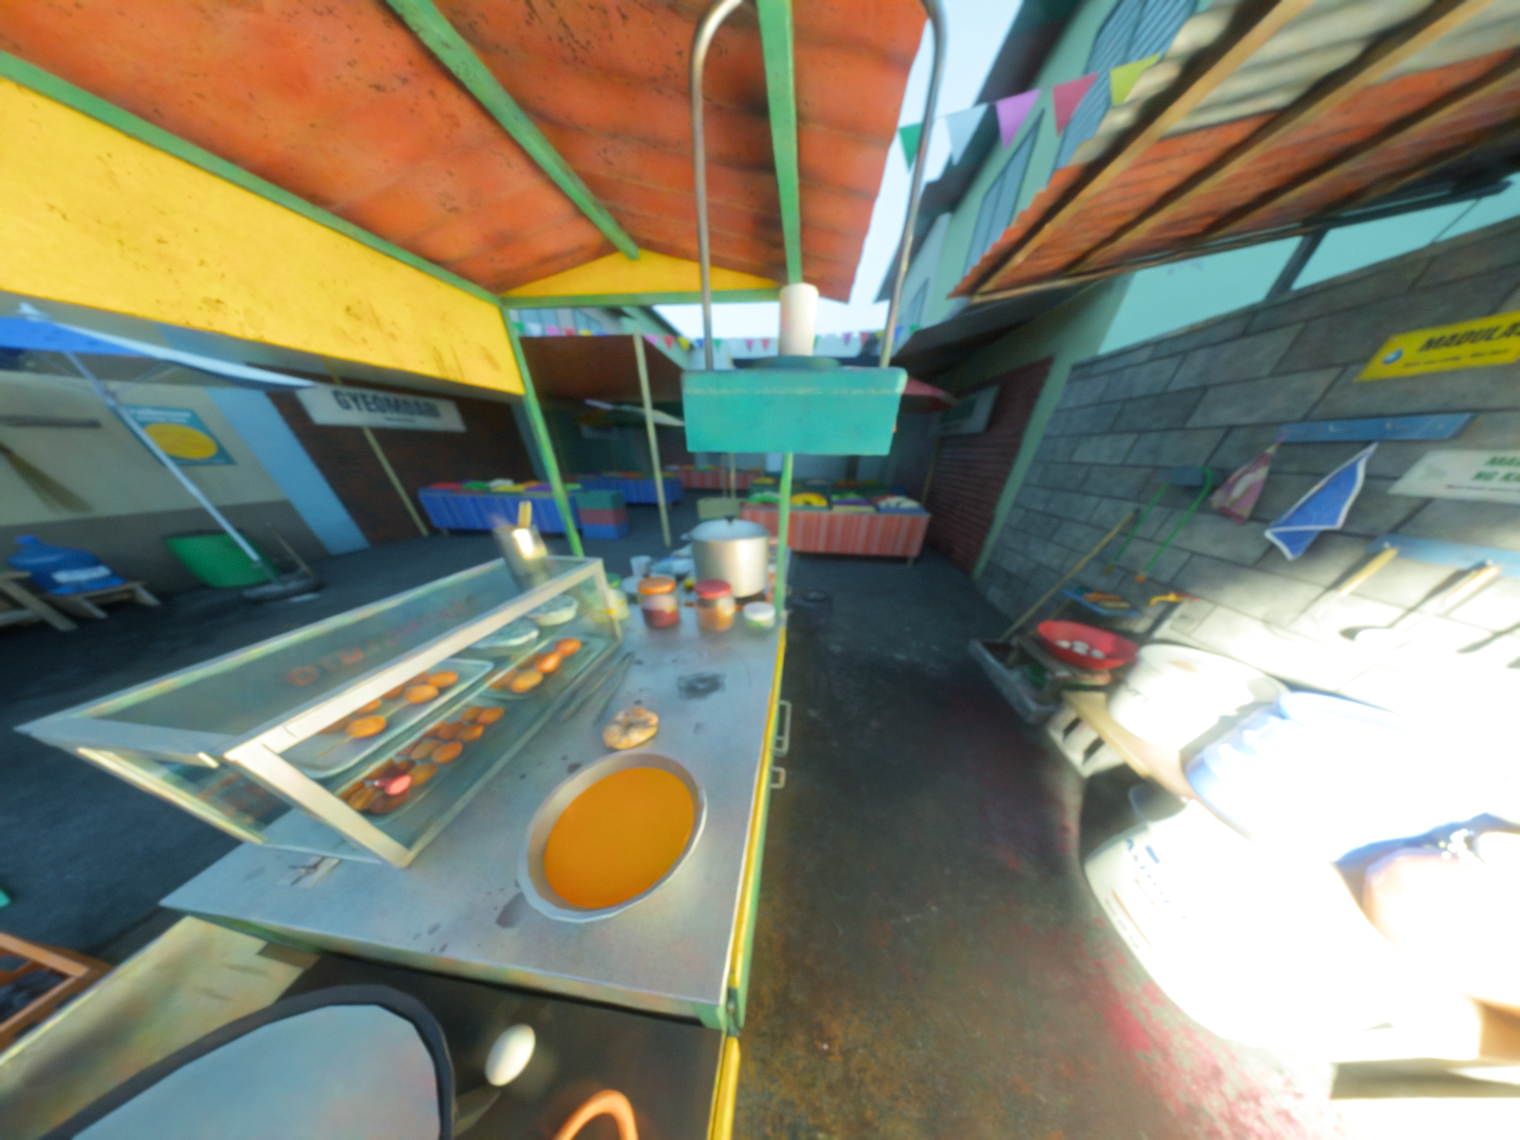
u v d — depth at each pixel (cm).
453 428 479.7
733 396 19.7
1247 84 62.8
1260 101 67.4
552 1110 37.1
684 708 66.2
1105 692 162.8
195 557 268.3
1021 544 245.7
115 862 99.1
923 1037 71.5
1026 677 173.4
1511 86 72.1
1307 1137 61.6
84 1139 26.4
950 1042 71.0
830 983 78.6
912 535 343.9
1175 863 75.2
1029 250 104.6
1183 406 146.7
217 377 248.2
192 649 201.3
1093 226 103.1
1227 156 79.5
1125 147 70.0
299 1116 26.7
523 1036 39.4
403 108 35.6
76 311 234.1
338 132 36.7
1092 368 197.0
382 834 37.9
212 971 38.8
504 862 41.3
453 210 47.5
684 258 62.4
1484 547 78.3
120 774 32.6
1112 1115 63.4
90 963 75.5
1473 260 84.0
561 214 51.7
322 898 37.7
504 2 27.4
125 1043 33.8
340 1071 29.0
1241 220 106.4
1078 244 114.3
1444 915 60.7
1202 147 76.4
